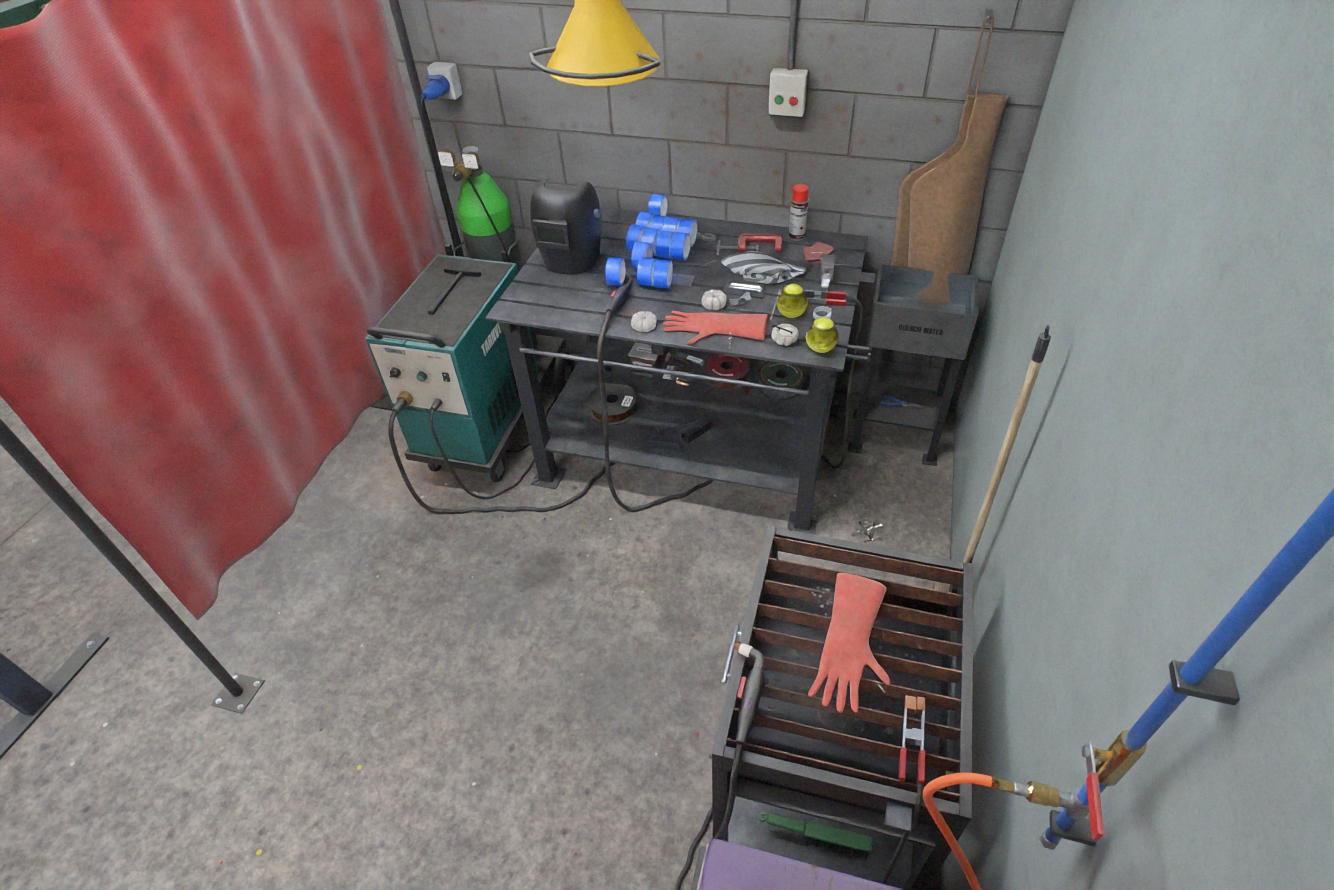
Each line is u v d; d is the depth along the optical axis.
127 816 2.336
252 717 2.543
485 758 2.426
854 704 1.667
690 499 3.154
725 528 3.044
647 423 3.169
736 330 2.505
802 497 2.894
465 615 2.796
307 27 2.467
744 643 1.757
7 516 3.193
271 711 2.556
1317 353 0.786
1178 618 0.990
